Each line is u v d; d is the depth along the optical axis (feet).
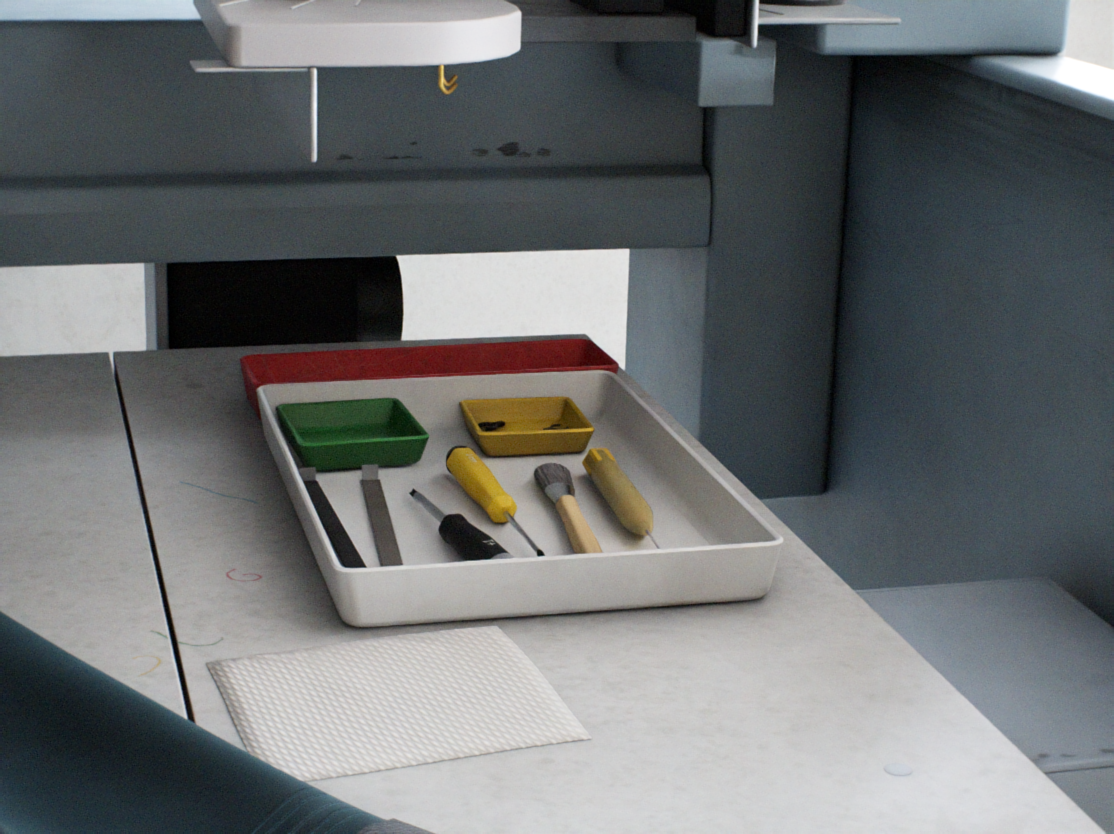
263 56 2.849
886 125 4.211
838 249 4.452
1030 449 3.678
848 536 4.506
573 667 2.727
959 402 3.947
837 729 2.570
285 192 4.135
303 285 4.385
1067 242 3.514
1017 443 3.725
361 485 3.341
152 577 2.985
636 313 4.909
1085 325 3.469
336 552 3.055
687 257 4.524
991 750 2.524
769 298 4.443
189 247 4.111
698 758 2.484
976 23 3.816
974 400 3.884
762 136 4.336
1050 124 3.552
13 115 4.022
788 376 4.505
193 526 3.188
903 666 2.757
